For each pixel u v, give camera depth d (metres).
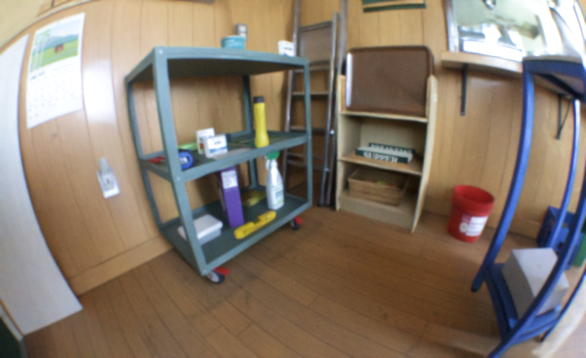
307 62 0.910
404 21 1.010
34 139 0.458
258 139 0.897
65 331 0.435
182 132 1.007
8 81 0.215
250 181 1.431
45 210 0.537
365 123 1.399
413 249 0.970
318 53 1.297
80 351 0.392
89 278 0.707
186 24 0.859
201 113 1.064
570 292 0.281
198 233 0.835
